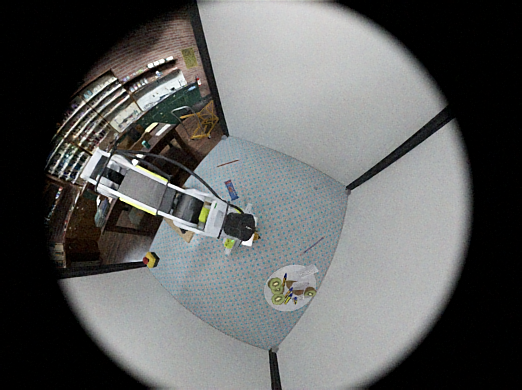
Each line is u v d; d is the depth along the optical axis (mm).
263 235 471
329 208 504
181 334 191
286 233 471
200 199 201
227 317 336
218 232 215
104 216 536
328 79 173
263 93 322
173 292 362
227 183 529
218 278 406
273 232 474
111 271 184
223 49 166
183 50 933
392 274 123
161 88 1332
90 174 59
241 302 367
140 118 1194
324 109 274
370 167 339
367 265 217
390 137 185
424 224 86
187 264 421
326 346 132
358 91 151
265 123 476
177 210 174
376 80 93
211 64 228
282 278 399
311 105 287
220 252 447
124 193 107
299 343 210
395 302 77
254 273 416
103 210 520
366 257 238
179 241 458
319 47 100
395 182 207
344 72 129
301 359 142
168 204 164
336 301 241
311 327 238
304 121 368
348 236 390
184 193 184
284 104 337
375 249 217
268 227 482
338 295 252
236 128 592
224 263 431
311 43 98
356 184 455
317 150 468
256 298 375
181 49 877
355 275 241
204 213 248
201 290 381
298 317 329
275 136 529
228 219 226
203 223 246
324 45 89
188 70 1499
